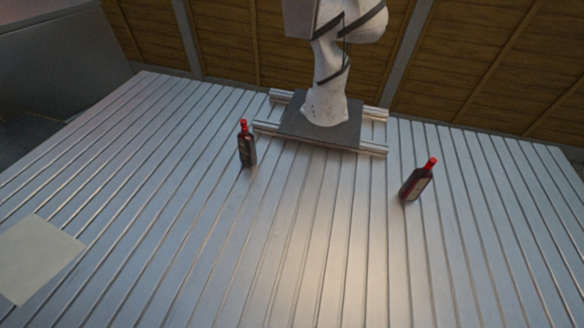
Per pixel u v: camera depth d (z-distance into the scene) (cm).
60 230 62.4
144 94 102.3
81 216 65.3
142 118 92.4
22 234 61.2
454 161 87.2
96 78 162.0
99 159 78.3
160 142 84.9
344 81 78.7
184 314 52.1
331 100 81.8
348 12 62.0
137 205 68.3
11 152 113.3
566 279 62.0
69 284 54.6
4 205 66.1
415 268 61.4
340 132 86.9
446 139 94.9
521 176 85.2
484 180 82.2
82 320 50.5
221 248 61.9
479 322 55.6
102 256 58.9
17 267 56.3
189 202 69.9
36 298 52.6
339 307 55.8
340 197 74.2
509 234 69.4
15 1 136.8
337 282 58.1
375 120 99.5
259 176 77.6
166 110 96.3
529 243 67.9
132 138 85.7
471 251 65.3
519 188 80.8
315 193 74.6
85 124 88.4
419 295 57.4
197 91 106.1
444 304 56.4
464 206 74.7
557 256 65.9
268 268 59.3
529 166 87.8
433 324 54.7
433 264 62.4
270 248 62.5
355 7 60.7
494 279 60.9
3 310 50.9
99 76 163.3
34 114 131.2
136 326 51.3
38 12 129.2
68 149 80.5
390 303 55.9
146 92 103.3
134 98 100.1
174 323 51.0
